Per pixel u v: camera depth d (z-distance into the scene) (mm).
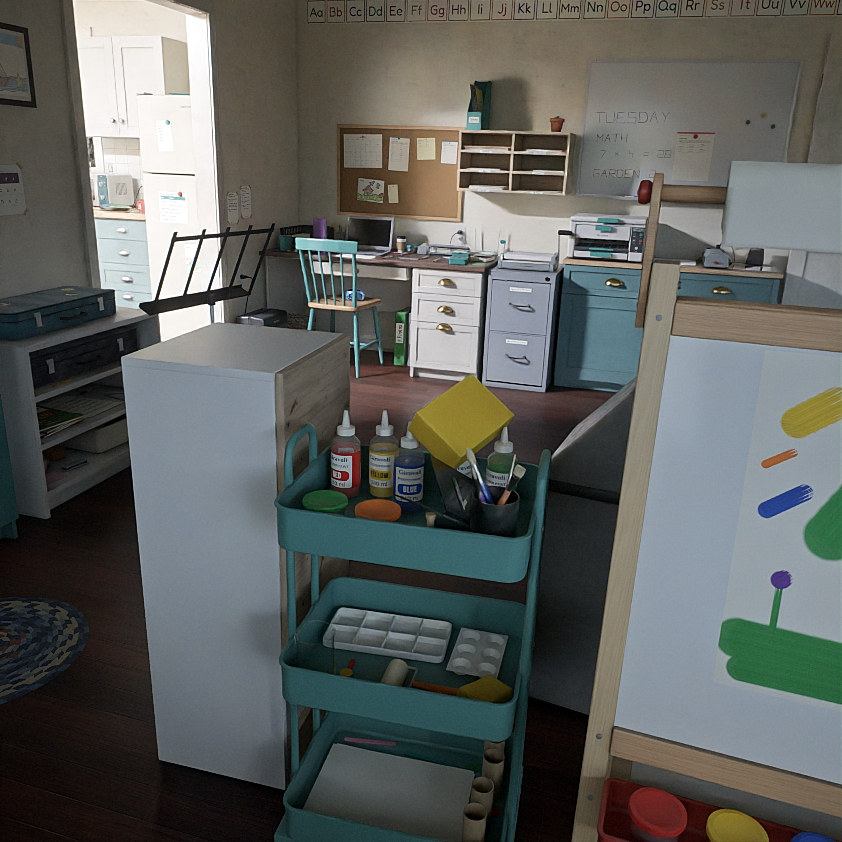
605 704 1087
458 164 4740
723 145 4541
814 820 1077
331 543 1206
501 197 5016
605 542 1759
